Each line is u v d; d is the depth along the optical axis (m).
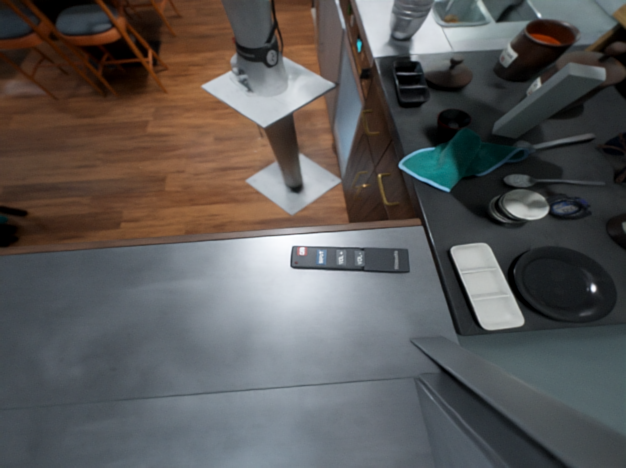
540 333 0.341
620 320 0.318
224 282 0.277
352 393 0.235
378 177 0.529
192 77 1.726
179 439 0.224
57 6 1.392
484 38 0.532
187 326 0.260
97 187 1.399
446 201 0.386
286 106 0.629
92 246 0.295
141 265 0.286
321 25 1.266
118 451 0.221
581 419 0.115
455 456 0.173
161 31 1.926
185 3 2.063
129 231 1.294
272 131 0.808
